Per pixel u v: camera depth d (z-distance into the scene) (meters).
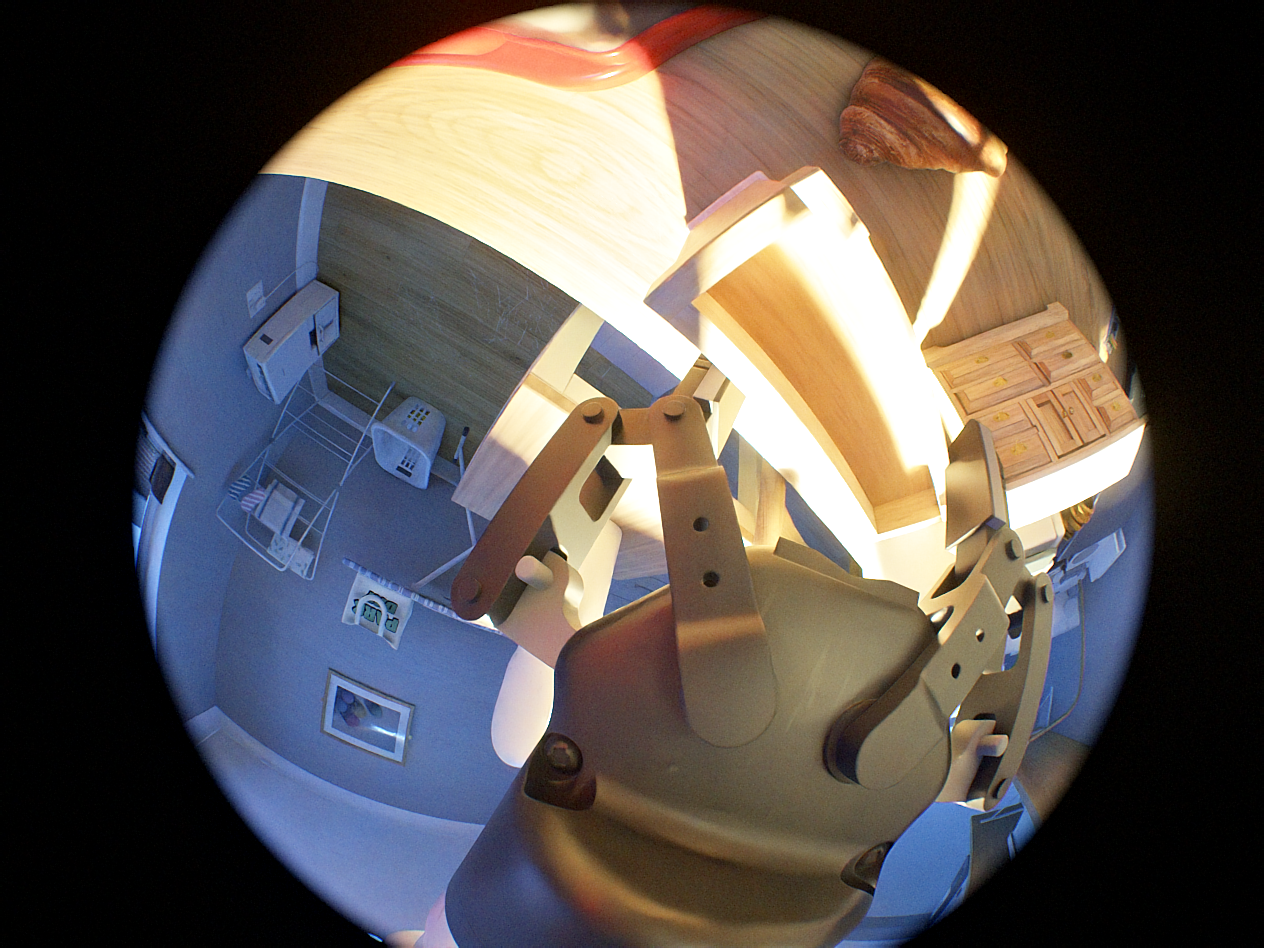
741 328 0.066
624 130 0.060
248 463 0.692
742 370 0.064
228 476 0.531
